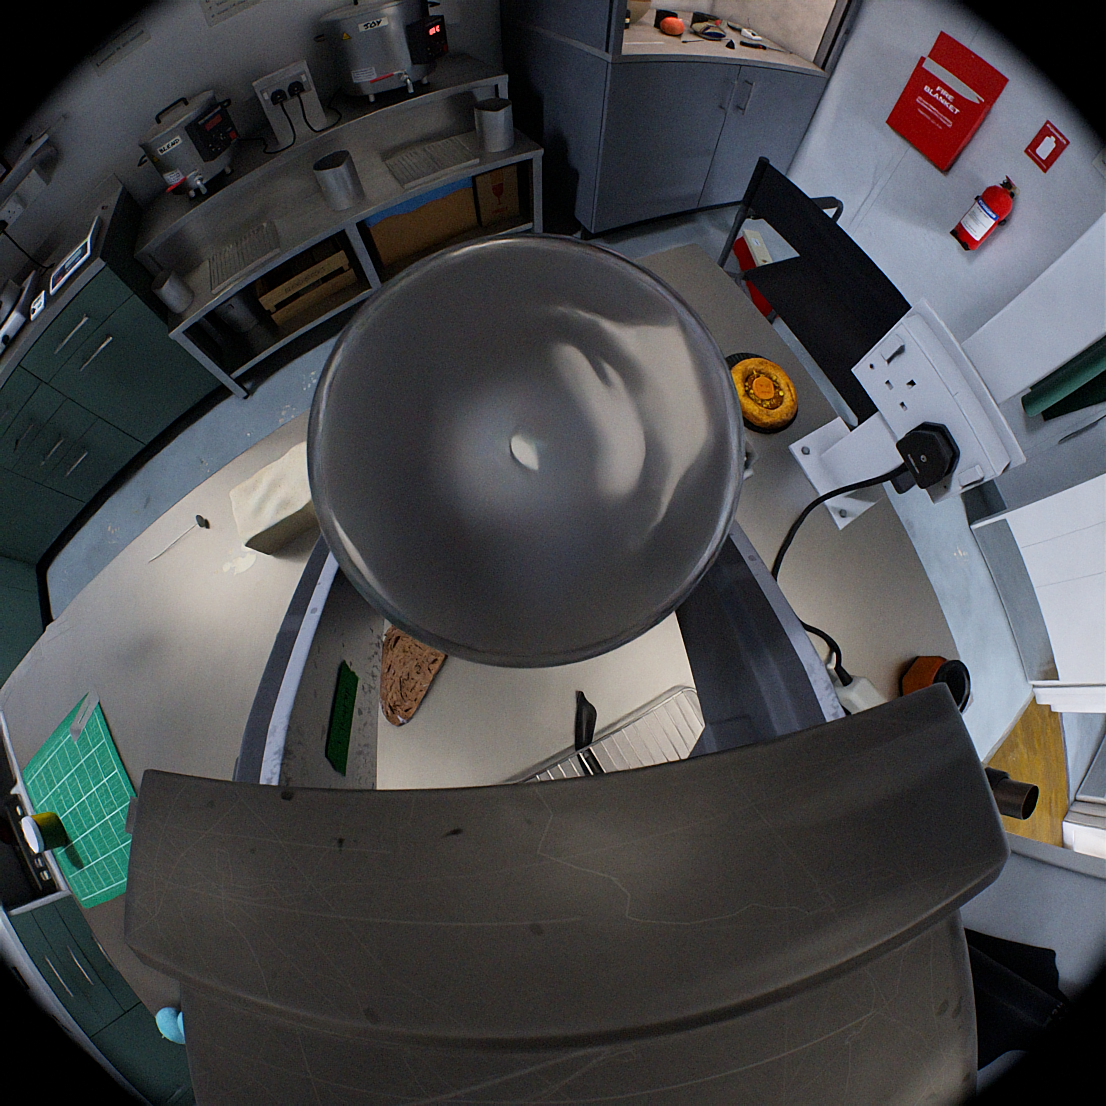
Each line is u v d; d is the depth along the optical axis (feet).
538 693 1.517
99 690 1.446
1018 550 3.990
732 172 4.654
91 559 4.497
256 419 4.875
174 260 3.171
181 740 1.433
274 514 1.423
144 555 1.577
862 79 2.579
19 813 2.236
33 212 1.514
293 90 2.291
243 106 2.593
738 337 1.795
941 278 3.820
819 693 0.166
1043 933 1.201
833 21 2.018
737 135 3.945
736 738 0.184
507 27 3.006
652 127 3.563
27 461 2.927
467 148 3.650
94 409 3.364
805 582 1.599
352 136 3.181
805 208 2.294
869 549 1.627
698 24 2.629
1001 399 0.776
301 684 0.189
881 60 2.097
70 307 2.184
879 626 1.569
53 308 2.010
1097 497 2.499
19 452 2.732
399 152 3.691
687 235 5.507
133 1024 1.475
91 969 1.606
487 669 1.529
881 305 2.262
